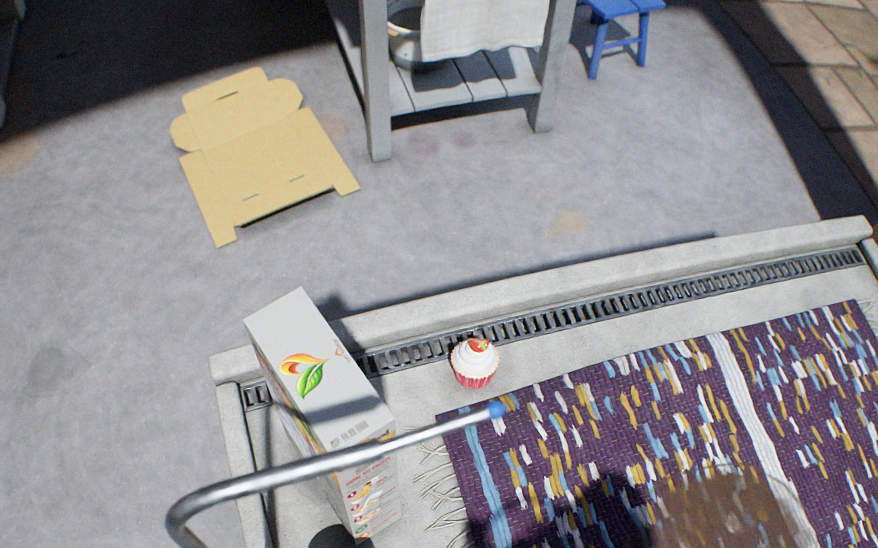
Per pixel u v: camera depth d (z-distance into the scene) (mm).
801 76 2183
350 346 1077
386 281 1789
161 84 2087
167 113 2030
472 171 1928
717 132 2028
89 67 2145
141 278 1796
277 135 1976
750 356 1103
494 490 1018
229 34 2180
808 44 2273
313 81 2071
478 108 2026
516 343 1110
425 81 1824
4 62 2141
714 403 1071
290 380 729
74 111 2056
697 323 1131
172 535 523
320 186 1899
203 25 2208
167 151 1966
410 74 1835
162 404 1664
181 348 1718
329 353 740
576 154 1963
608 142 1986
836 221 1180
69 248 1839
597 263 1121
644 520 1003
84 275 1803
